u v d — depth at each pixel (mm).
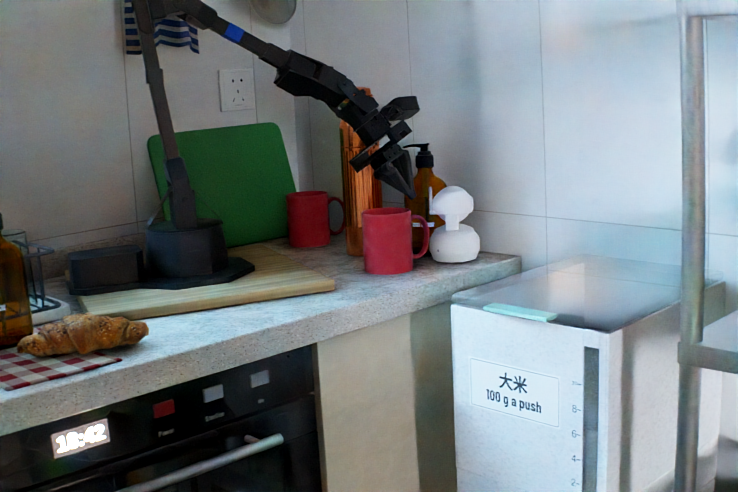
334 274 1521
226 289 1376
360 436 1392
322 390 1329
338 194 1913
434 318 1482
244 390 1229
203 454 1191
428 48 1668
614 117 1412
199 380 1177
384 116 1539
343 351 1351
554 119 1496
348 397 1367
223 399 1206
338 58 1846
